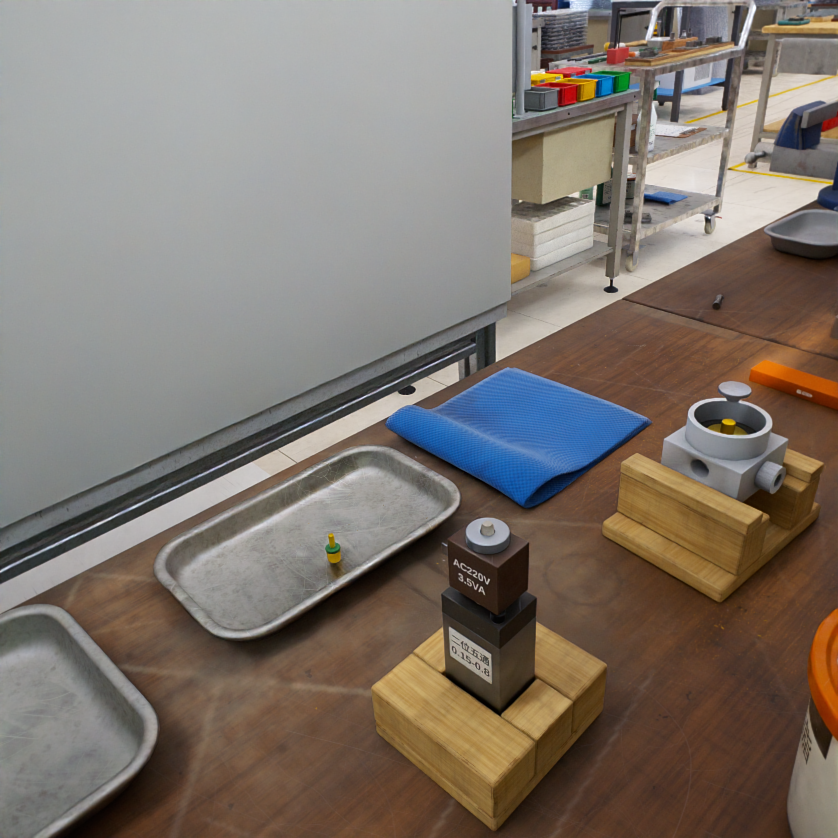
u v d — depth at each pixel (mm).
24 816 368
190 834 356
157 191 598
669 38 3352
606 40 6243
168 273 629
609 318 821
